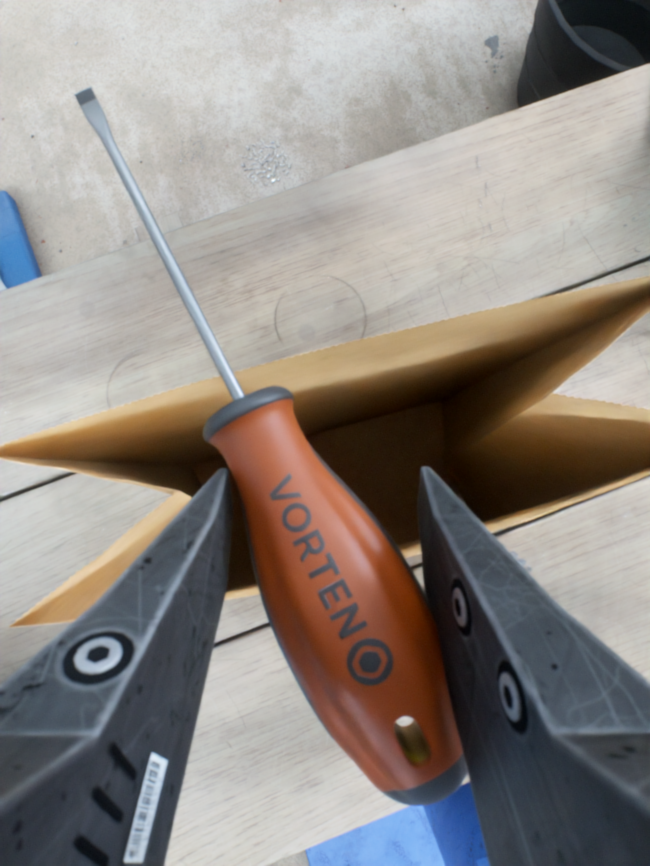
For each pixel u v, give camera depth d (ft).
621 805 0.176
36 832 0.185
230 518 0.391
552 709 0.227
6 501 1.593
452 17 3.657
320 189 1.705
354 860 3.041
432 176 1.713
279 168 3.528
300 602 0.339
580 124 1.736
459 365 0.891
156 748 0.279
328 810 1.508
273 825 1.502
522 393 0.829
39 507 1.591
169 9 3.645
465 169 1.716
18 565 1.572
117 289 1.664
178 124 3.556
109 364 1.638
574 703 0.229
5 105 3.560
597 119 1.739
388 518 1.594
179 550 0.312
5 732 0.221
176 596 0.288
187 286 0.396
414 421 1.625
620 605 1.575
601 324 0.718
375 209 1.699
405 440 1.618
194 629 0.319
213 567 0.343
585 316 0.698
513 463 0.949
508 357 0.938
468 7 3.666
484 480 1.211
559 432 0.692
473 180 1.712
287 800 1.510
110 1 3.648
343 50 3.623
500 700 0.264
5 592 1.564
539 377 0.793
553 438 0.728
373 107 3.580
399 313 1.663
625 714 0.224
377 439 1.618
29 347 1.642
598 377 1.647
